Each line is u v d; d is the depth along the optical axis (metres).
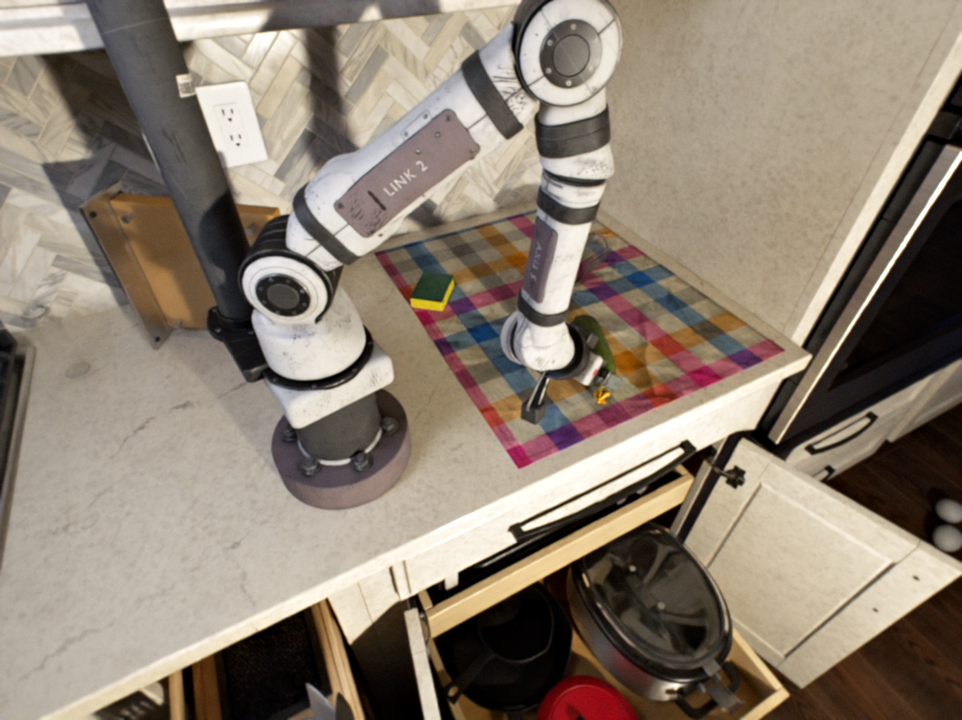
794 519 0.962
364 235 0.437
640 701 1.092
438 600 0.975
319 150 0.921
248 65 0.799
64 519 0.626
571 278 0.487
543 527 0.739
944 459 1.774
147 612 0.548
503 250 1.056
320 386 0.526
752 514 1.029
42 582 0.572
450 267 1.012
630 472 0.829
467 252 1.051
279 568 0.580
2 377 0.745
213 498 0.645
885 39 0.622
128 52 0.402
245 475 0.669
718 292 0.949
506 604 1.223
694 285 0.966
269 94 0.834
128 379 0.796
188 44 0.752
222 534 0.610
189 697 0.784
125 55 0.403
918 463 1.762
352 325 0.541
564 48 0.342
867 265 0.759
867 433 1.461
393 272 1.001
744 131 0.815
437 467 0.676
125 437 0.715
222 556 0.591
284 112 0.860
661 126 0.957
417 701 1.100
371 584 0.701
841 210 0.724
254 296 0.469
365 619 0.756
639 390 0.772
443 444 0.702
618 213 1.137
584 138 0.394
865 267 0.763
